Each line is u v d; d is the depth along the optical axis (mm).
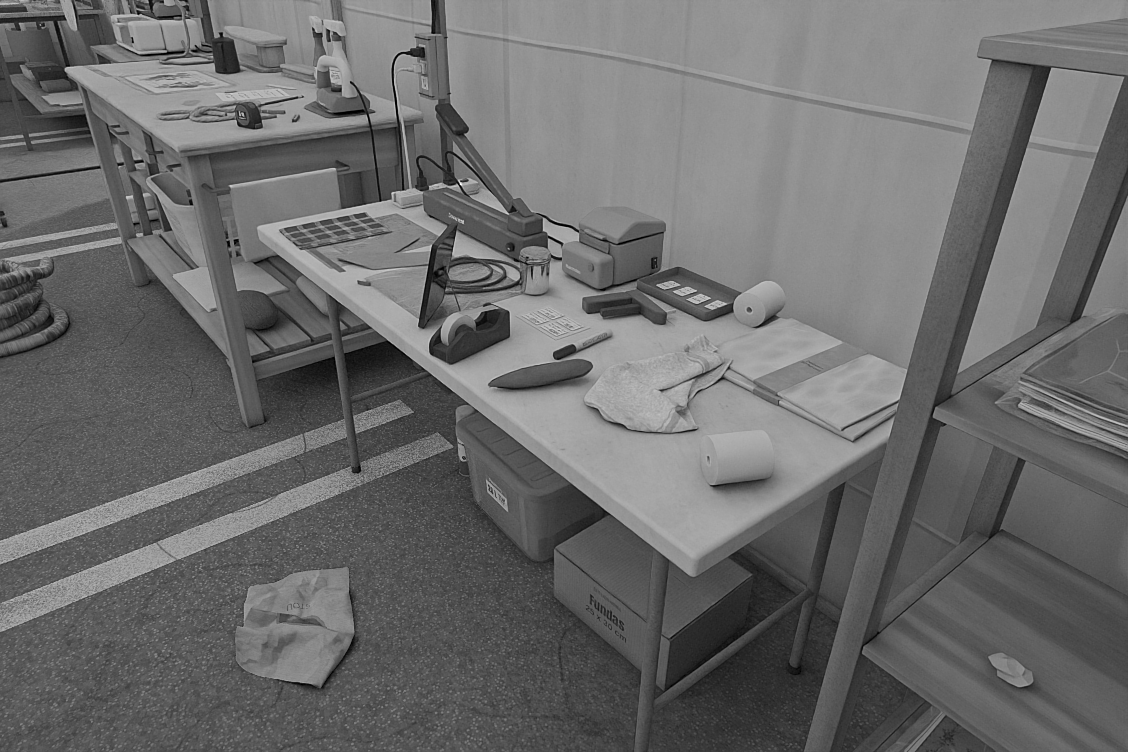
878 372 1320
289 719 1588
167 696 1631
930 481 1536
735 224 1722
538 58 2076
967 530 1301
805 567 1876
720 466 1036
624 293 1568
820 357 1362
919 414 900
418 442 2439
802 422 1216
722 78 1633
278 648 1695
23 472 2281
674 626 1607
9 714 1589
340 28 2526
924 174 1360
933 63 1291
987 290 1336
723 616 1714
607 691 1657
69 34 7347
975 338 1378
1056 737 960
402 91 2707
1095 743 953
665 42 1728
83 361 2854
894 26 1321
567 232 1950
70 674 1675
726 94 1637
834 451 1150
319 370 2822
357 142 2354
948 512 1525
